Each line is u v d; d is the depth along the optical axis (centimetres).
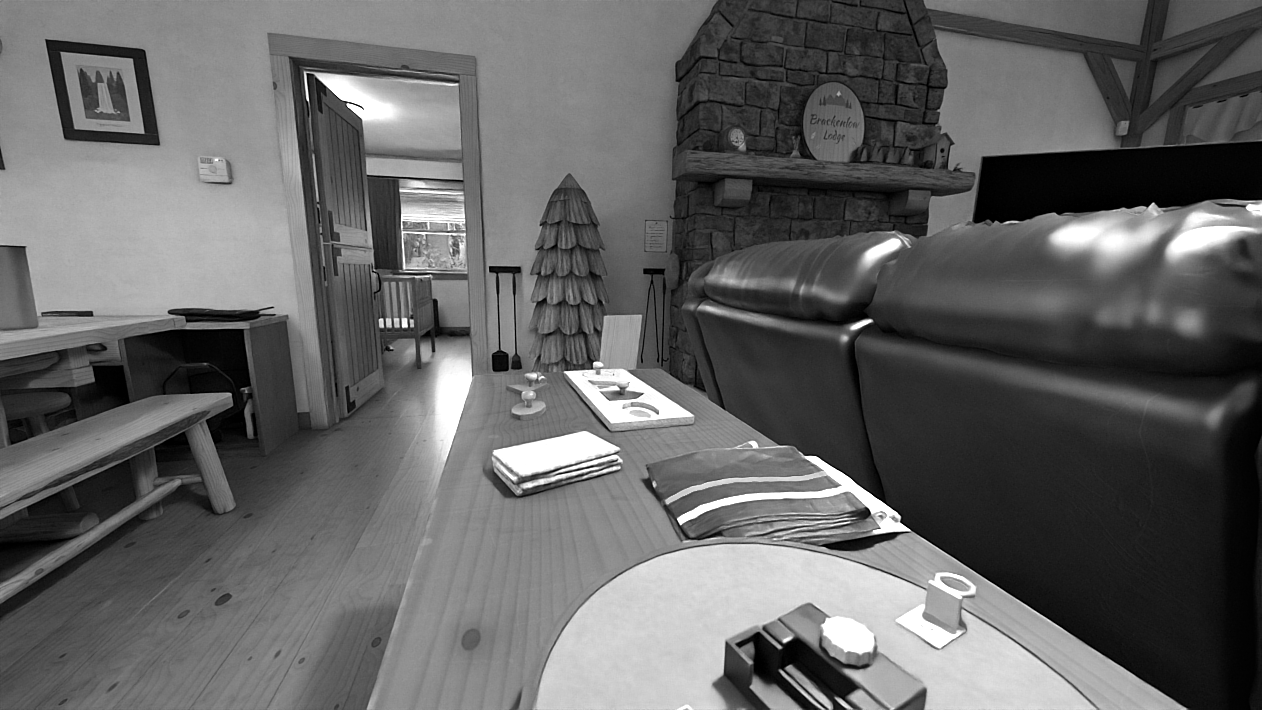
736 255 106.2
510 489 46.0
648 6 290.6
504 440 59.2
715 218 285.8
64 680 112.4
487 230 292.2
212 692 109.7
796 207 294.7
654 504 43.5
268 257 267.8
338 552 164.3
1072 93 375.1
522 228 296.8
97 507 192.5
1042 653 23.4
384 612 136.0
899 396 59.8
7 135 232.8
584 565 34.3
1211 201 38.7
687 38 299.4
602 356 202.7
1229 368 33.2
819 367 75.1
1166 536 37.0
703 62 266.4
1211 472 33.0
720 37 266.2
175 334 257.8
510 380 91.3
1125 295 36.9
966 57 347.6
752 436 61.9
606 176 303.0
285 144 258.4
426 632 27.8
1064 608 48.4
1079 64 371.7
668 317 330.0
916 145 305.6
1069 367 41.0
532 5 275.8
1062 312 40.4
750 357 97.7
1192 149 311.8
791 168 267.5
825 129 284.5
